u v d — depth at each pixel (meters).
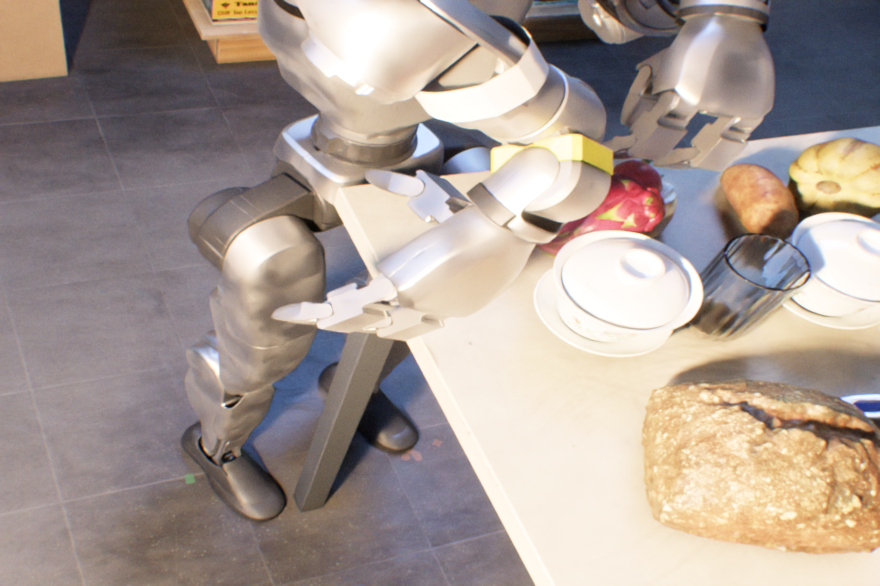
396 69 0.502
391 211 0.856
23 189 1.780
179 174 1.872
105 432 1.511
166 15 2.160
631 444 0.749
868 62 2.559
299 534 1.465
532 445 0.732
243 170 1.910
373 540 1.480
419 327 0.683
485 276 0.631
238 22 2.005
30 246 1.704
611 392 0.776
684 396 0.721
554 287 0.805
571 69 2.306
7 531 1.388
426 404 1.649
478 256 0.610
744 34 0.721
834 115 2.383
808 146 1.023
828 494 0.666
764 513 0.665
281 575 1.421
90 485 1.453
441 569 1.471
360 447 1.575
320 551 1.454
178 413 1.554
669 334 0.788
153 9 2.164
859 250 0.793
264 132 1.986
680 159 0.784
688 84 0.706
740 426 0.681
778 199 0.880
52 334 1.602
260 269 0.931
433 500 1.540
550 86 0.564
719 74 0.713
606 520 0.704
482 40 0.505
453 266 0.608
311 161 0.927
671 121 0.729
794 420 0.696
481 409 0.744
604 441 0.746
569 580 0.670
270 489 1.476
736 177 0.912
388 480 1.548
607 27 0.896
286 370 1.125
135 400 1.554
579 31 2.358
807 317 0.825
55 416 1.512
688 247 0.896
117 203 1.800
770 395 0.705
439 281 0.613
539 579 0.681
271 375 1.112
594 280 0.736
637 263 0.745
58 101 1.935
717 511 0.667
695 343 0.825
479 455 0.723
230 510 1.468
